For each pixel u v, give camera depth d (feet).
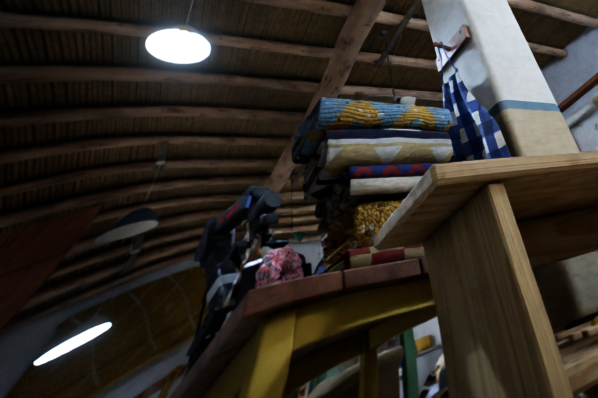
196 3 9.572
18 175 12.847
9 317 9.410
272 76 12.480
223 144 14.654
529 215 2.541
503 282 1.575
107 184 14.511
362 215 2.591
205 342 3.507
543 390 1.338
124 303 20.774
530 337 1.405
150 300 20.999
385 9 11.572
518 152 3.866
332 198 2.938
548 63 16.659
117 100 11.432
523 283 1.509
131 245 17.681
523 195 2.110
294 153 3.232
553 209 2.604
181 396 2.503
